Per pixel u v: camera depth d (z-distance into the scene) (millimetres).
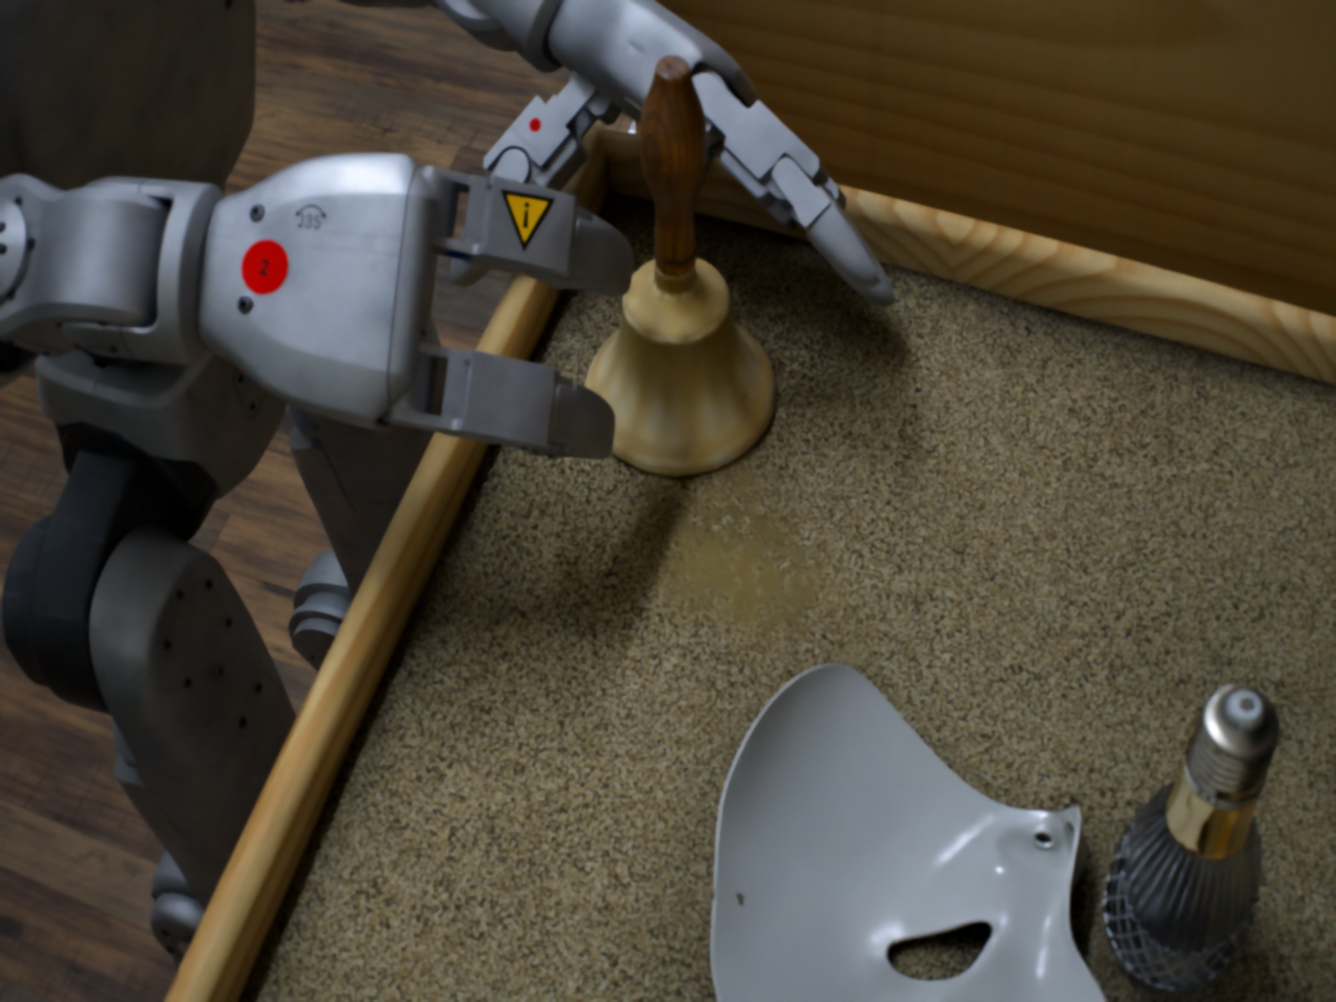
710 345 754
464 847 682
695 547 755
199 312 659
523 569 752
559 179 799
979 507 766
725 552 753
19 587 967
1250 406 792
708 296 753
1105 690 712
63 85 763
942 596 741
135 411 946
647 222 861
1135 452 780
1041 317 825
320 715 688
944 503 767
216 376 966
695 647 728
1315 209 831
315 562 1356
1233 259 870
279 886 668
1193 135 829
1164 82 815
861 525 761
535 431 672
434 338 1165
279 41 2314
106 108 790
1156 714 705
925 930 650
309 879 677
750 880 642
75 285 653
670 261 736
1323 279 857
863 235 839
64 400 962
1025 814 673
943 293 833
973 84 855
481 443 780
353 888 674
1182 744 697
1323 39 767
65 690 973
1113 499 766
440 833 685
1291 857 667
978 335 819
